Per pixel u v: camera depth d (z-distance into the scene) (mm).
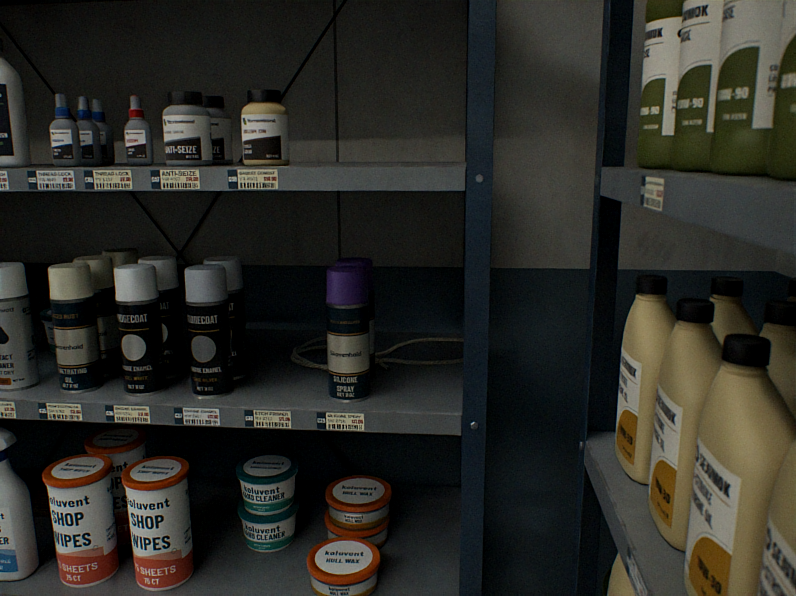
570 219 1380
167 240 1450
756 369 526
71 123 990
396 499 1460
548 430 1477
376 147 1386
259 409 1020
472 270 945
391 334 1428
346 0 1316
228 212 1443
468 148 911
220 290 1037
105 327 1147
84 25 1387
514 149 1361
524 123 1349
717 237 1361
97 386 1101
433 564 1228
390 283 1439
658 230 1369
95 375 1095
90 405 1045
